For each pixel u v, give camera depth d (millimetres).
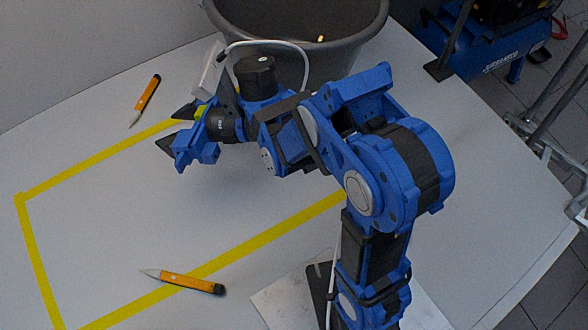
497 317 638
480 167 802
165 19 847
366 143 312
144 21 817
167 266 656
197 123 621
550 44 2435
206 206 720
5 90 706
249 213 719
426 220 731
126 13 772
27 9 616
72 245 659
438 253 697
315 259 671
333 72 719
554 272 1558
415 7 1909
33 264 631
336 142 330
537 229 731
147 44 871
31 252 642
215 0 701
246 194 738
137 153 770
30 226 669
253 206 726
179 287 638
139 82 869
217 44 537
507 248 707
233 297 637
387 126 330
